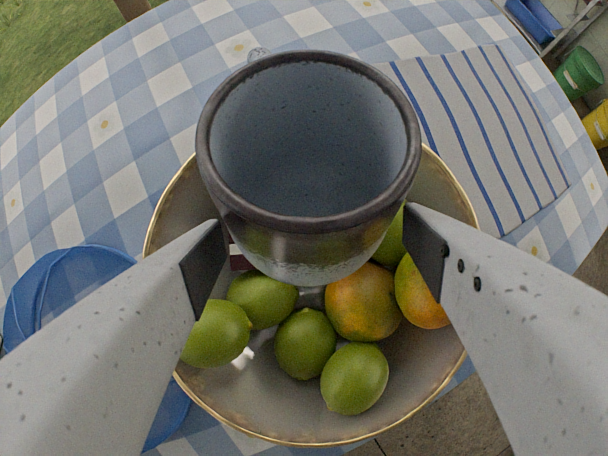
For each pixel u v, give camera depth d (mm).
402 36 419
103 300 58
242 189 165
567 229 377
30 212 369
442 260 78
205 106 97
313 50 105
